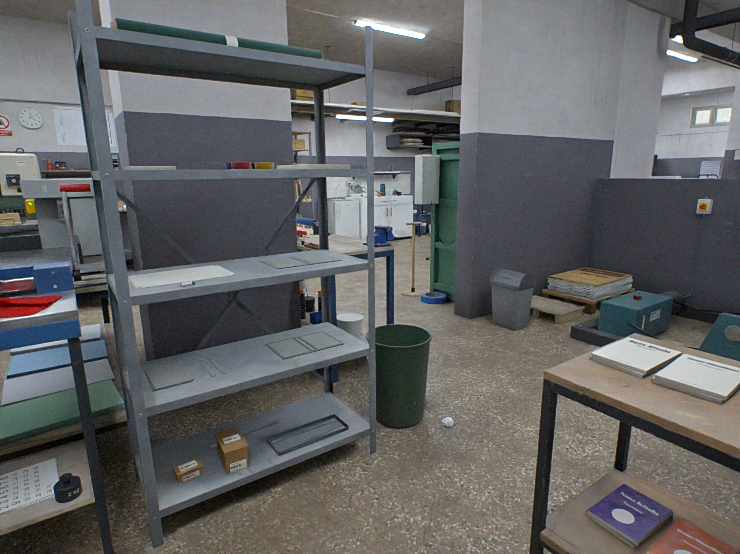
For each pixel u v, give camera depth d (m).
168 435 2.348
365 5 5.378
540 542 1.319
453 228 4.573
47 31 5.825
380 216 8.674
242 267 1.885
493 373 3.028
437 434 2.330
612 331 3.574
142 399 1.523
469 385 2.861
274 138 2.793
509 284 3.784
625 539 1.267
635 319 3.413
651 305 3.508
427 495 1.891
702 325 3.916
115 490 1.941
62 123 6.083
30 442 1.868
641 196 4.573
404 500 1.863
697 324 3.942
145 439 1.552
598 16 4.426
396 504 1.841
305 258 2.053
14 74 5.718
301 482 1.979
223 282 1.626
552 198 4.530
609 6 4.498
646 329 3.530
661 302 3.600
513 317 3.805
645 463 2.082
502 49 3.766
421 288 5.269
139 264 2.594
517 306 3.767
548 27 4.041
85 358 2.672
